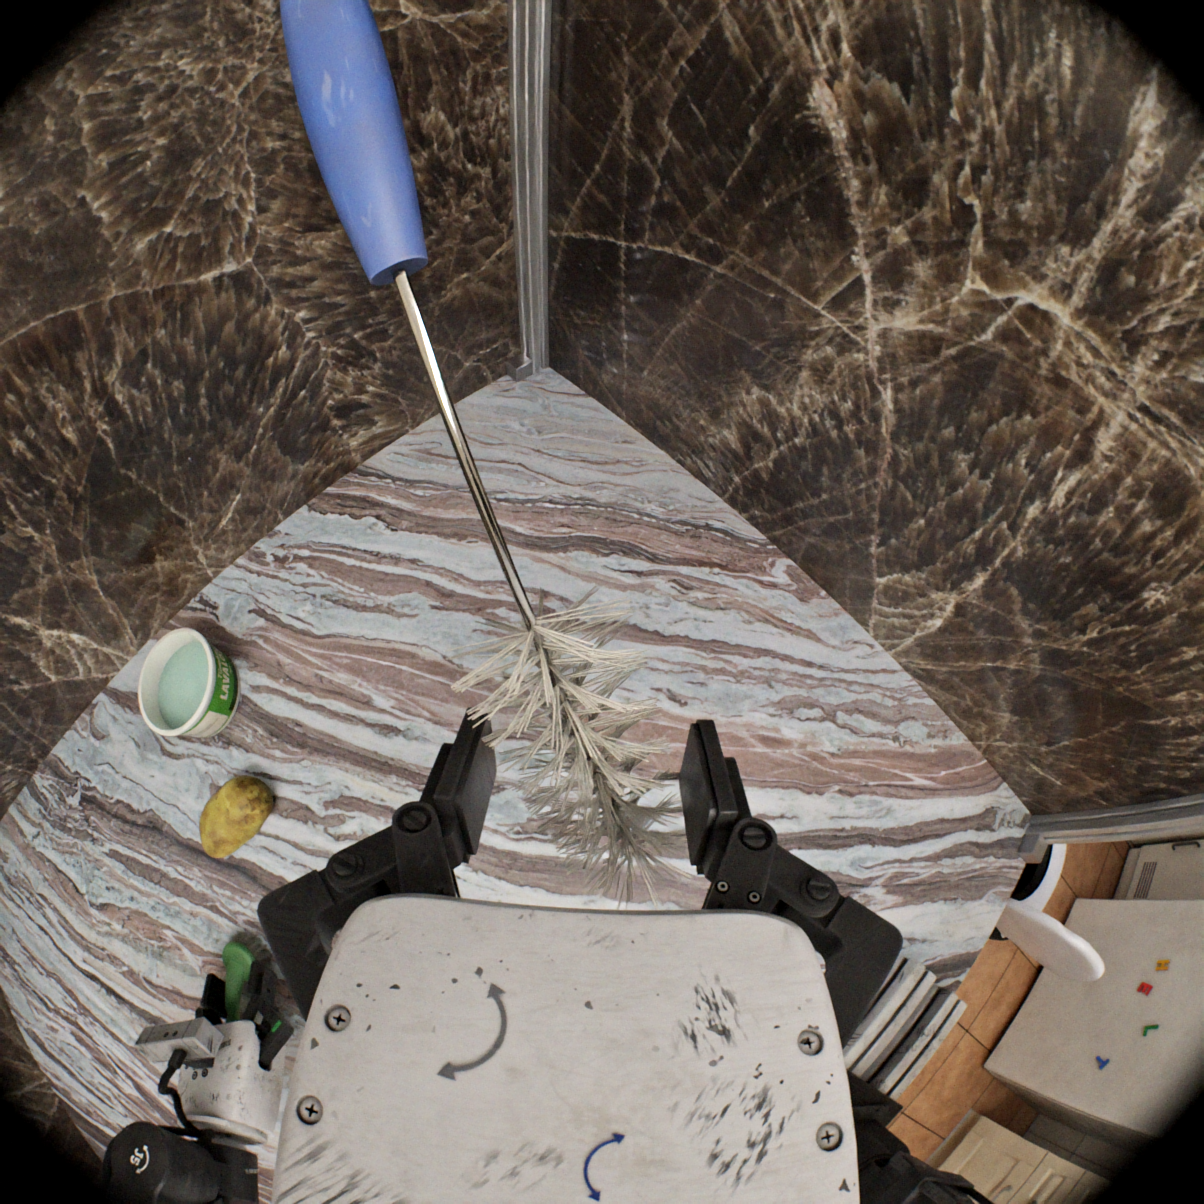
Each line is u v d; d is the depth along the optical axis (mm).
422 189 326
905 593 419
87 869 294
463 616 474
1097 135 74
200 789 367
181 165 159
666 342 449
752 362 389
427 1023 54
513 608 482
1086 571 241
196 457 353
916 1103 686
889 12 98
